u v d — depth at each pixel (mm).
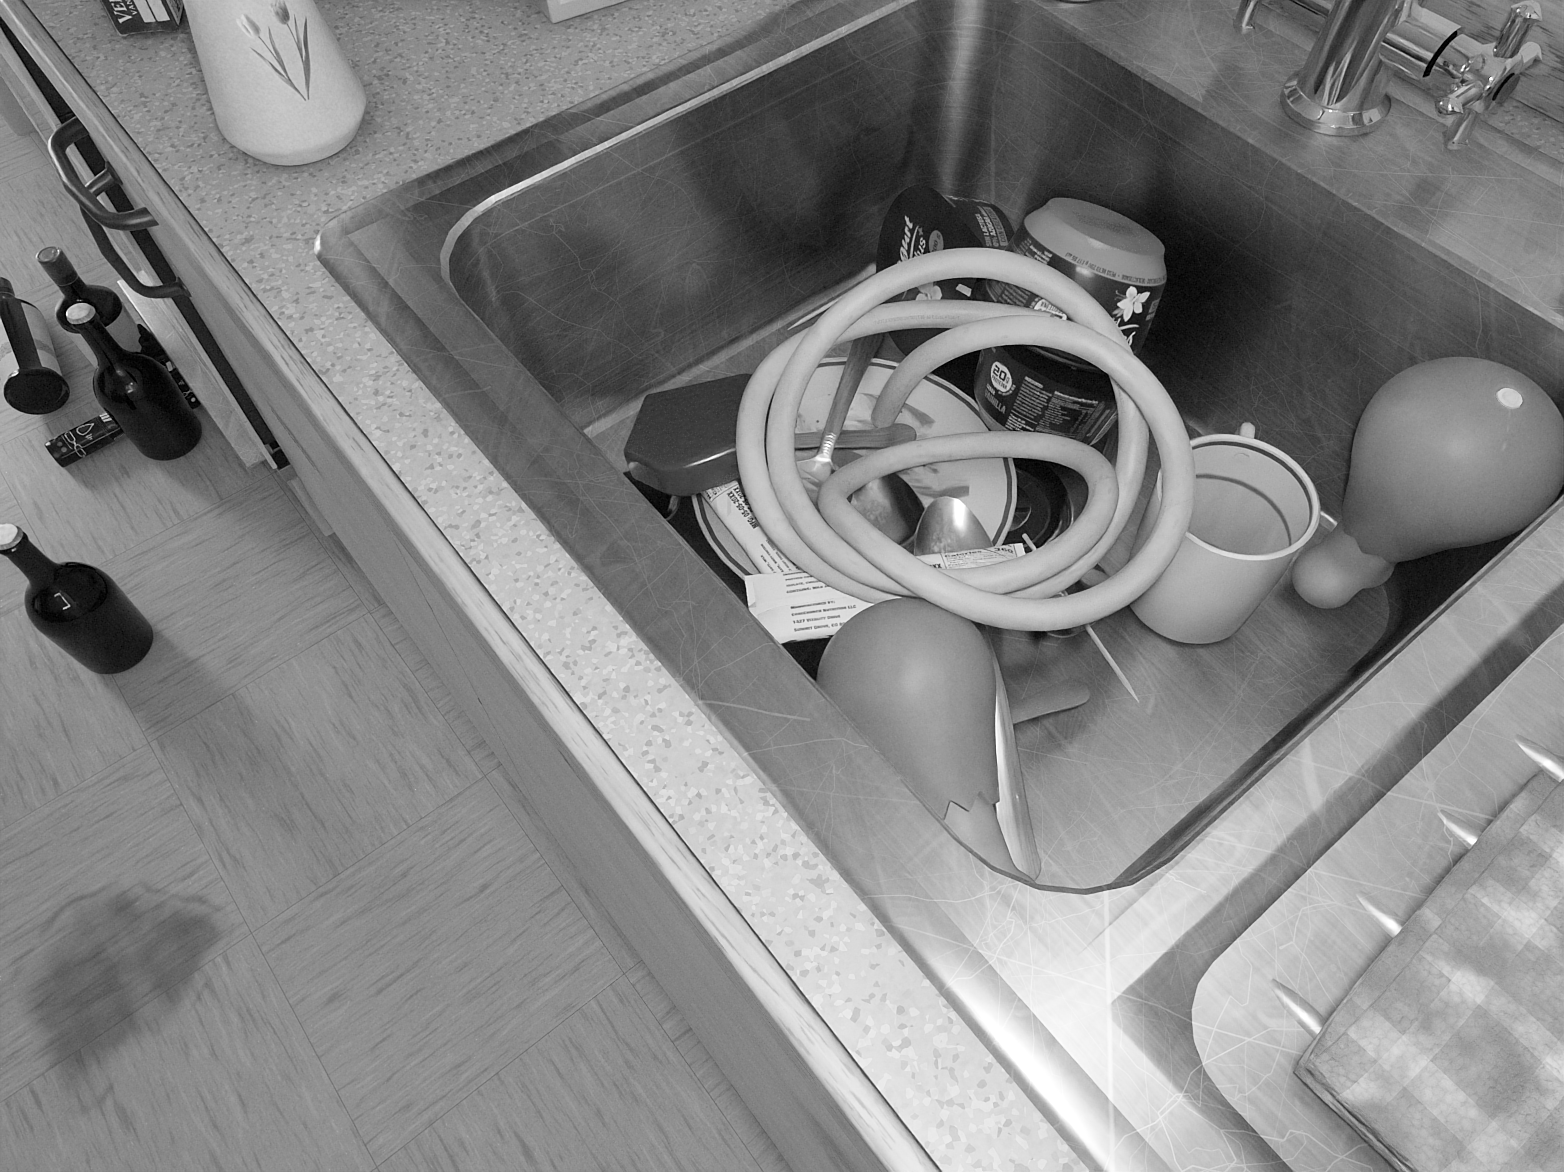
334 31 638
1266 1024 349
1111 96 628
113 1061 1193
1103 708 592
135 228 727
